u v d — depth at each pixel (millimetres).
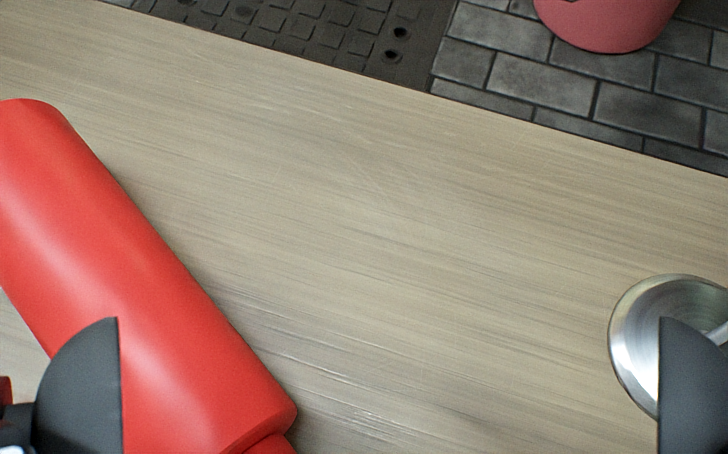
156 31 342
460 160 314
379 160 312
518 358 272
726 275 293
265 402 212
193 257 287
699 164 1227
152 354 210
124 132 314
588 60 1327
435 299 282
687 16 1393
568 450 256
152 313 217
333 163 311
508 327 278
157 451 201
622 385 267
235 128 317
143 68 331
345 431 256
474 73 1302
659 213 305
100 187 244
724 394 96
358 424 258
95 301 216
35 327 226
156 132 315
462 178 310
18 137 243
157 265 231
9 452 79
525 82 1297
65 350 105
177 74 331
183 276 236
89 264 222
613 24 1255
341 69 337
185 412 203
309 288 282
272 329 273
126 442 207
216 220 295
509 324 278
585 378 269
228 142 314
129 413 206
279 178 306
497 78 1299
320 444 254
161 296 222
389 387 265
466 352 272
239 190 302
